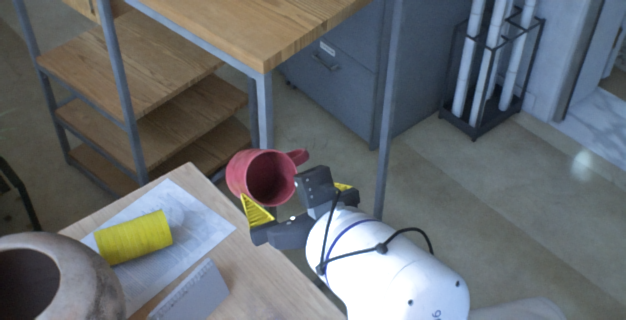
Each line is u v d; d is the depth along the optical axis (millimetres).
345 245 821
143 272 1426
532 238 2430
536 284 2304
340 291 820
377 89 2506
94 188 2585
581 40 2565
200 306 1344
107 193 2568
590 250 2397
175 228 1502
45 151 2713
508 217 2493
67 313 1103
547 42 2650
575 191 2576
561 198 2553
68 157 2629
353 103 2627
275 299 1384
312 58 2705
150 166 2307
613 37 2761
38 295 1325
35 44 2306
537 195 2563
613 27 2708
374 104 2549
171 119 2454
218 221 1515
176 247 1468
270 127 1628
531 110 2842
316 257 862
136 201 1554
